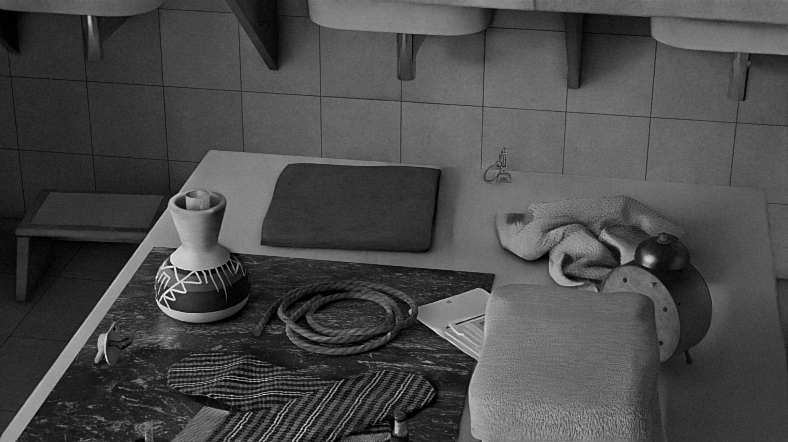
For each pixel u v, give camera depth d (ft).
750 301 6.008
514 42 11.898
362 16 10.549
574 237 6.133
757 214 6.742
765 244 6.470
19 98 12.822
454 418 5.222
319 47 12.184
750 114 11.826
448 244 6.456
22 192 13.199
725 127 11.904
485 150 12.319
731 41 10.195
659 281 5.349
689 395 5.373
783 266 12.313
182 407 5.277
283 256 6.346
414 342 5.692
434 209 6.688
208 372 5.462
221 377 5.398
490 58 11.986
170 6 12.249
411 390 5.358
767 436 5.140
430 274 6.193
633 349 4.740
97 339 5.701
